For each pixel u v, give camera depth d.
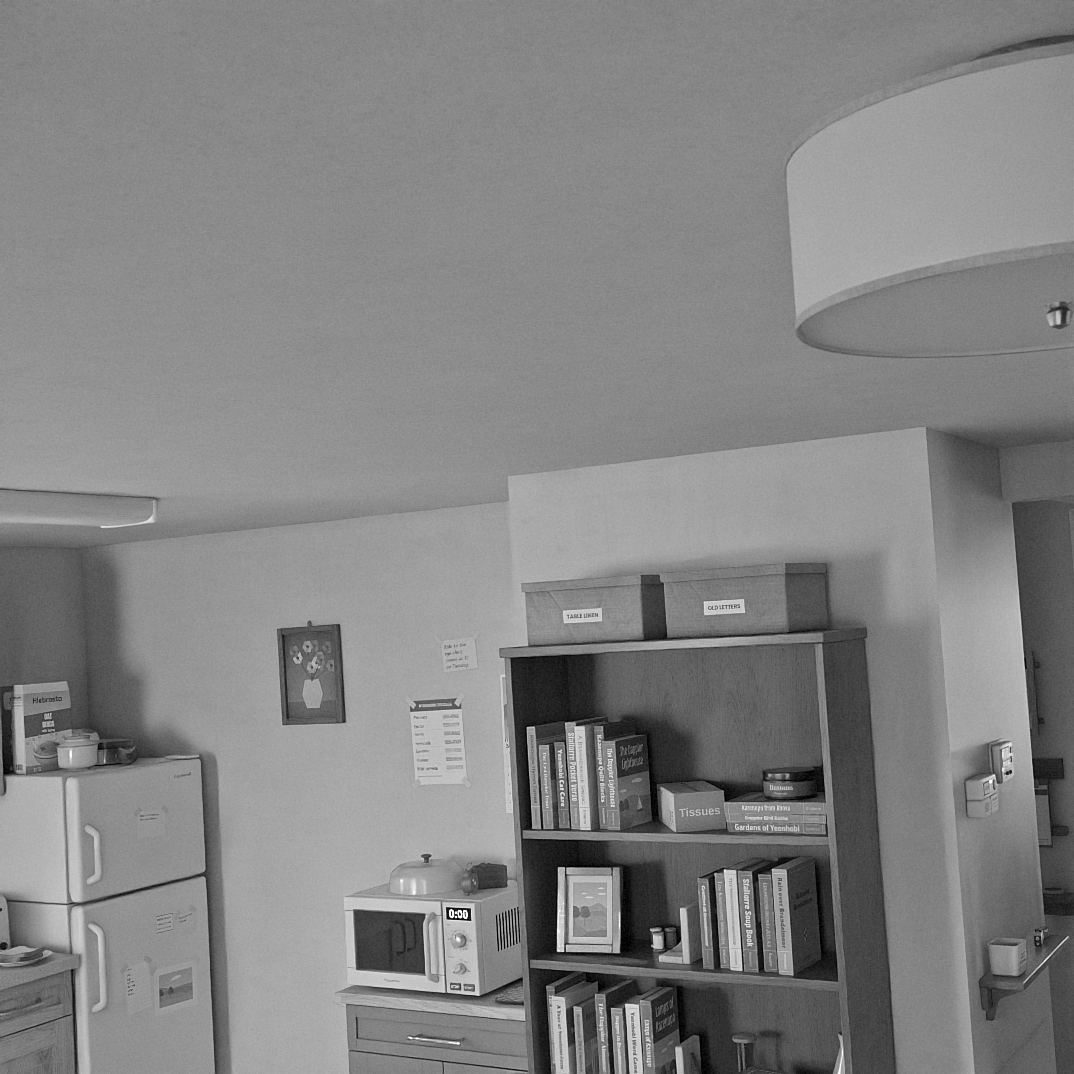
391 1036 4.337
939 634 3.314
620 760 3.439
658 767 3.628
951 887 3.288
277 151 1.195
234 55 0.995
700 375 2.440
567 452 3.430
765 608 3.239
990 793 3.409
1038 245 0.925
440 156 1.232
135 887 4.871
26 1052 4.489
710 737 3.561
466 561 4.743
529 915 3.513
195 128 1.131
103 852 4.764
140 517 3.862
